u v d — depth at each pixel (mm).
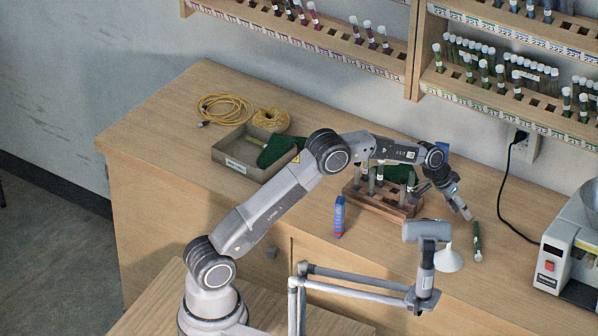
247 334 2534
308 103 3269
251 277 3088
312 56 3199
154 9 3467
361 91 3166
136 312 2854
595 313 2618
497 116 2764
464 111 2996
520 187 2976
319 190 2961
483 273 2720
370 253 2773
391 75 2879
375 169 3025
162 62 3579
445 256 2725
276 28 3009
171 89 3320
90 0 3615
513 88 2756
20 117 4203
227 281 2494
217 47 3400
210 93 3306
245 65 3373
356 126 3183
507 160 2813
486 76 2743
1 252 4085
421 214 2889
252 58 3340
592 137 2636
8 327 3797
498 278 2707
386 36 2976
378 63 2878
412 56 2799
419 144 2624
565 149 2877
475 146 3040
